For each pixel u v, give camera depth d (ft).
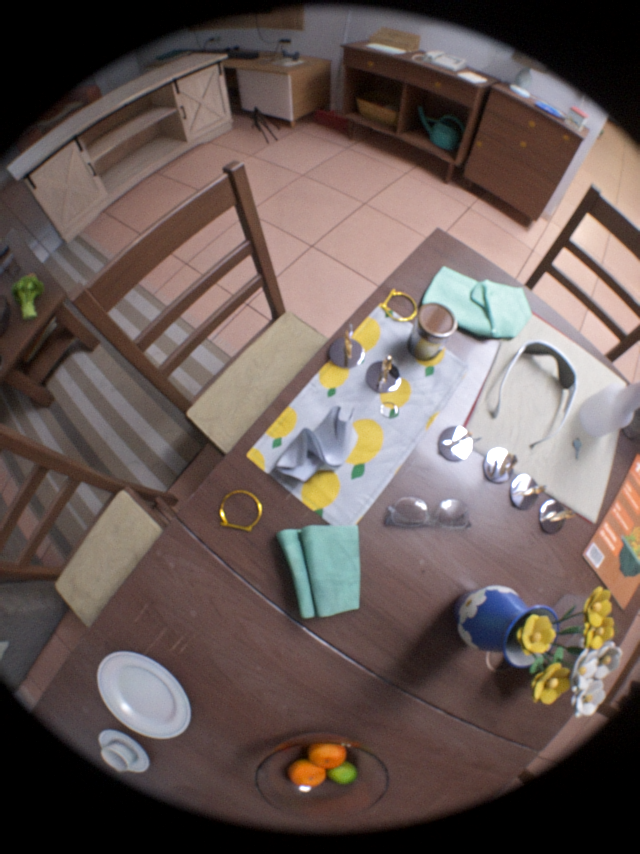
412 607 1.738
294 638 1.690
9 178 6.871
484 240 5.542
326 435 1.877
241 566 1.798
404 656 1.657
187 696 1.558
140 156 6.005
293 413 2.023
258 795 1.331
